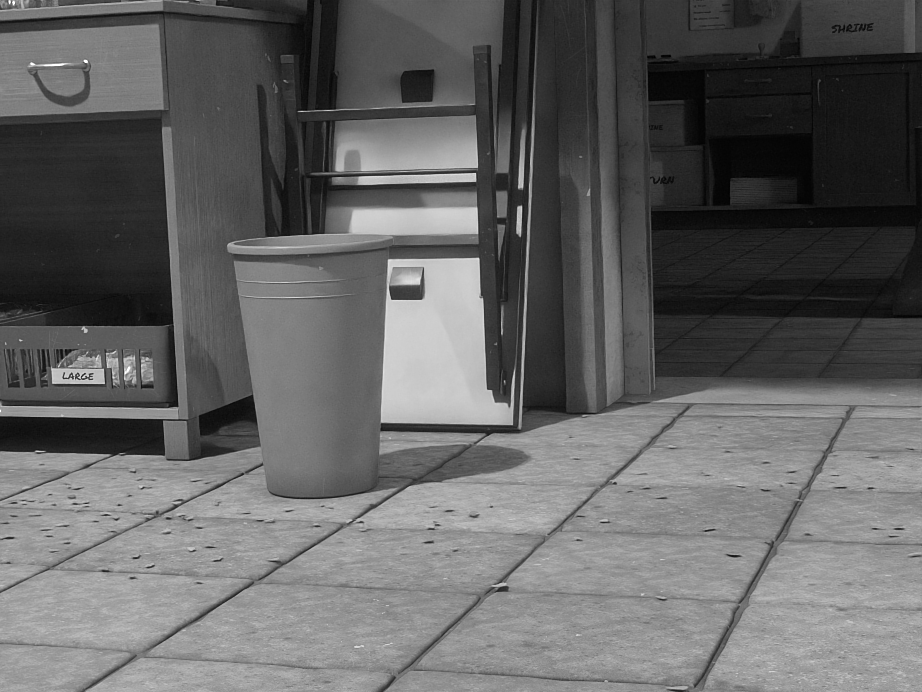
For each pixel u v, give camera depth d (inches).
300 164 124.40
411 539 92.47
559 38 125.22
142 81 112.65
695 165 313.95
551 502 99.95
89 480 111.26
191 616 79.47
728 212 312.51
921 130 201.17
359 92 129.74
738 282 218.58
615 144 133.23
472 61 127.37
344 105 129.96
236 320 122.72
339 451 102.71
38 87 114.99
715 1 330.14
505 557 88.05
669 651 71.61
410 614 78.51
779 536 90.84
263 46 126.92
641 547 88.79
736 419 124.08
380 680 69.33
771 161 330.65
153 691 69.07
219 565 88.42
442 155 126.99
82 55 113.70
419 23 129.11
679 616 76.49
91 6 112.41
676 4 332.63
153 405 116.80
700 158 313.55
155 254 140.04
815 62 301.34
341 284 100.74
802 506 96.43
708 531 91.55
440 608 79.30
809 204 306.09
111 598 82.99
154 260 140.14
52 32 114.13
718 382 140.41
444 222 126.16
